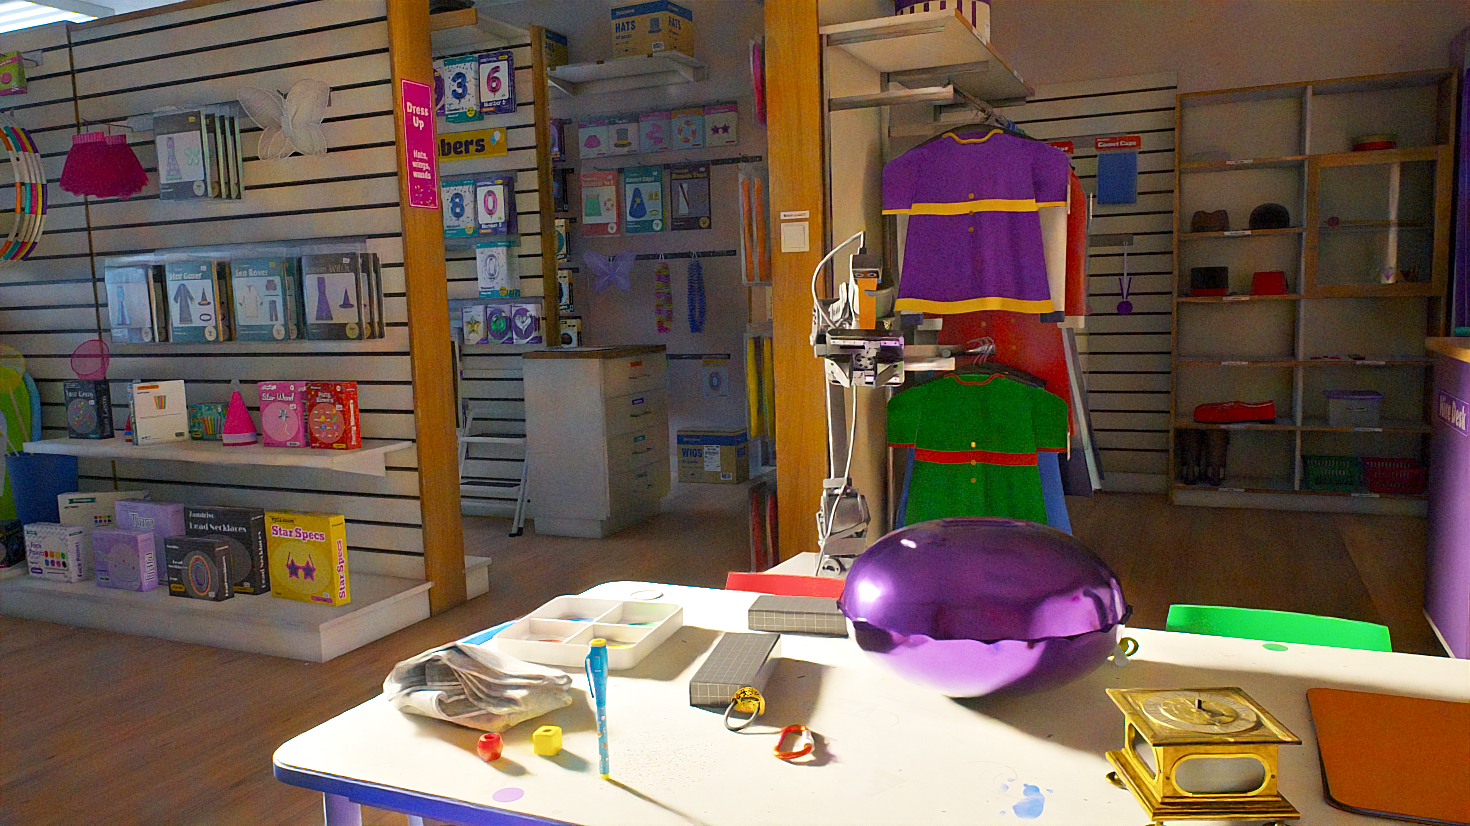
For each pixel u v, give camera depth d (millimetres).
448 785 1085
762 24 6012
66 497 3969
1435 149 4508
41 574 3873
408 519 3693
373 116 3539
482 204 5009
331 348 3740
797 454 3239
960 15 2969
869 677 1349
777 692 1308
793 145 3123
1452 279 4579
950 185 3344
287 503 3920
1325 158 4675
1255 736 923
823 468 3210
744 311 6255
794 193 3140
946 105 4341
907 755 1121
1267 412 4967
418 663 1304
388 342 3632
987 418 3383
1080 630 1153
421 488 3646
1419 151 4532
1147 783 968
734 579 1890
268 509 3963
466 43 5006
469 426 5181
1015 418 3353
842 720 1217
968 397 3401
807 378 3196
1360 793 993
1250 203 5120
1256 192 5103
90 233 4193
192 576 3544
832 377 1613
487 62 4931
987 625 1140
